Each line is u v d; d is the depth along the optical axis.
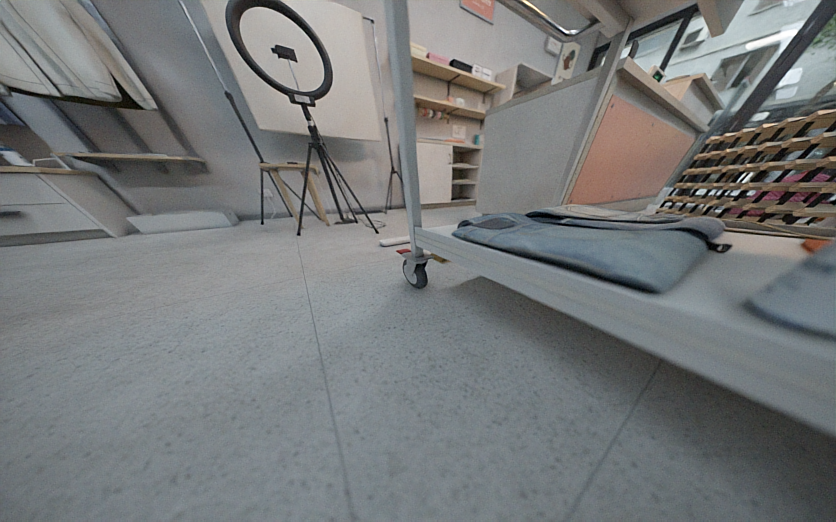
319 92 0.937
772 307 0.146
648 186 1.741
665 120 1.235
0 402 0.286
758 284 0.204
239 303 0.523
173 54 1.224
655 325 0.155
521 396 0.285
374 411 0.268
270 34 1.207
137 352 0.371
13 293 0.590
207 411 0.271
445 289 0.578
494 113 1.183
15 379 0.321
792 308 0.137
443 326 0.427
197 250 0.972
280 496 0.196
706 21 0.338
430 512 0.185
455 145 2.168
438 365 0.335
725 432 0.241
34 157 1.169
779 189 0.801
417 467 0.215
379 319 0.453
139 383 0.312
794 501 0.188
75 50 0.931
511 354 0.355
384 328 0.424
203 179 1.563
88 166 1.275
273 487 0.202
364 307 0.498
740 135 0.976
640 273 0.185
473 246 0.296
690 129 1.559
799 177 1.428
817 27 1.770
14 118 1.066
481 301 0.516
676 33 2.319
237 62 1.198
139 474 0.212
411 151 0.345
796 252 0.293
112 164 1.311
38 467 0.219
